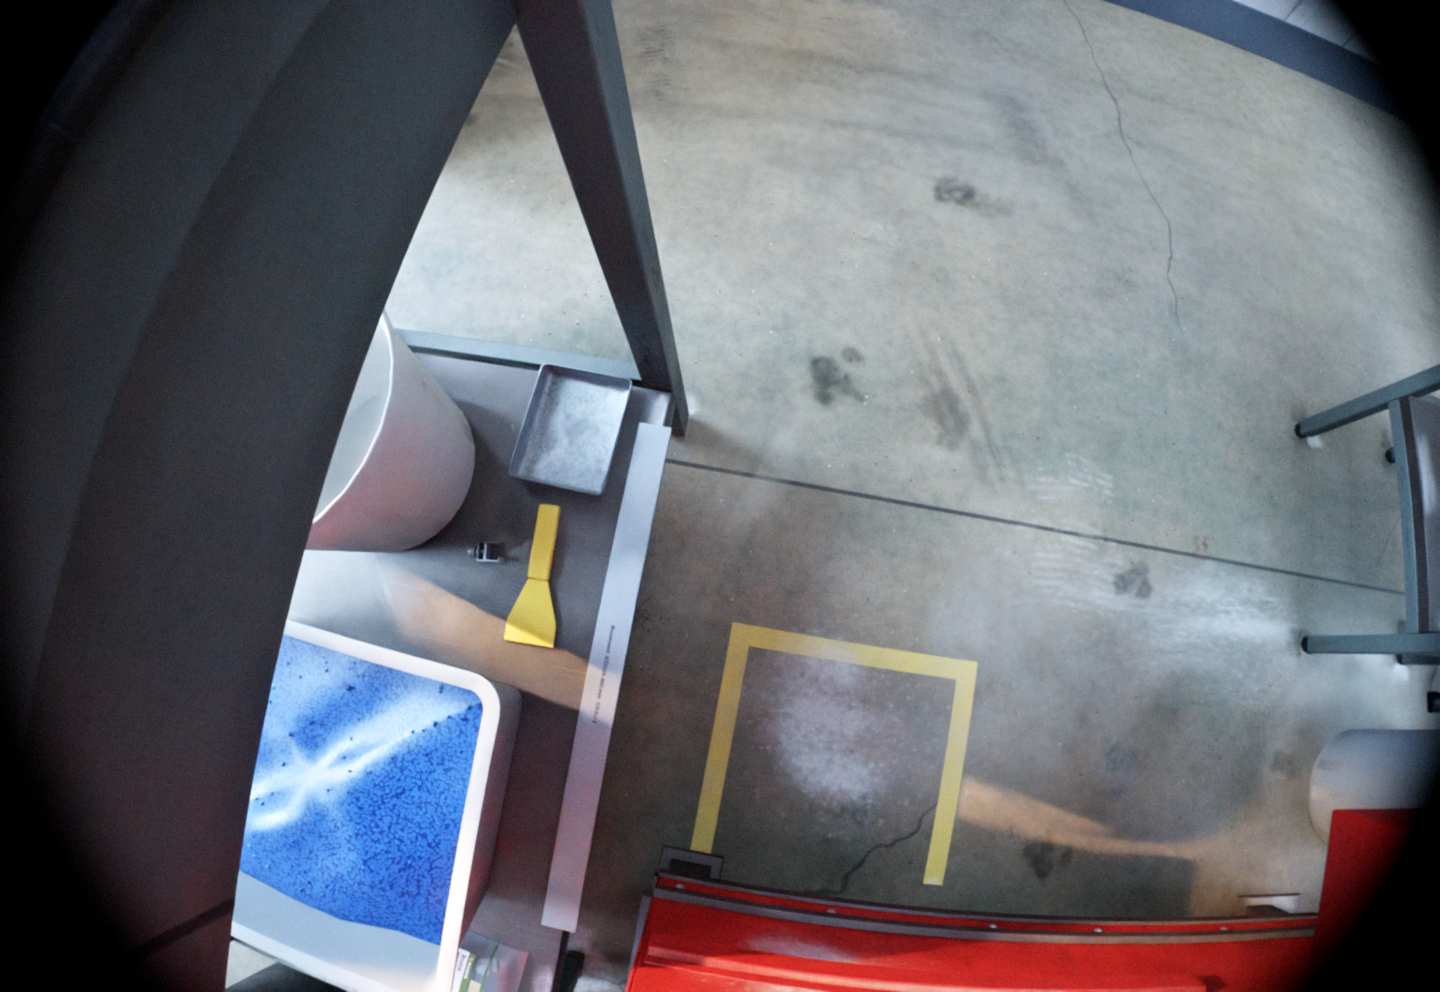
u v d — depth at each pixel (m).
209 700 0.150
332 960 0.429
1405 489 0.686
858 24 1.151
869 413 0.935
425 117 0.206
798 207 1.027
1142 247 1.017
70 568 0.104
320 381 0.184
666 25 1.148
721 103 1.089
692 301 0.982
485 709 0.482
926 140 1.069
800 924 0.616
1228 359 0.963
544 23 0.253
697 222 1.020
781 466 0.915
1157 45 1.166
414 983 0.434
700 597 0.869
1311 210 1.057
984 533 0.889
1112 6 1.197
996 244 1.012
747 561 0.881
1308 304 0.996
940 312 0.978
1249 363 0.962
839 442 0.923
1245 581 0.866
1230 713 0.815
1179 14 1.162
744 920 0.608
